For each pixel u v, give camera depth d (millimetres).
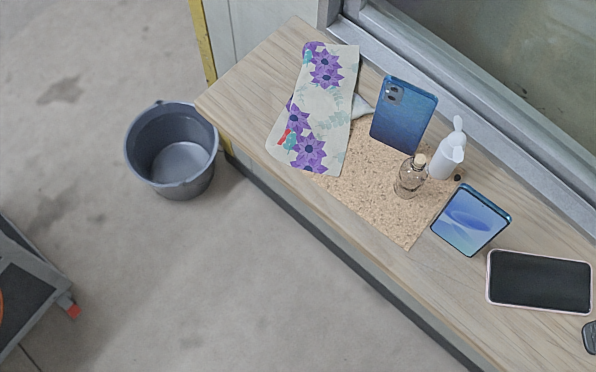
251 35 1110
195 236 1867
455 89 822
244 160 1824
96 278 1807
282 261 1833
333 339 1733
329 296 1787
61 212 1899
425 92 671
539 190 780
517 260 746
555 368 696
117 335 1733
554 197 776
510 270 740
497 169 813
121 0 2276
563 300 722
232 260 1834
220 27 1190
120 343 1723
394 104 719
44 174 1957
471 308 732
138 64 2142
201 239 1863
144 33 2203
